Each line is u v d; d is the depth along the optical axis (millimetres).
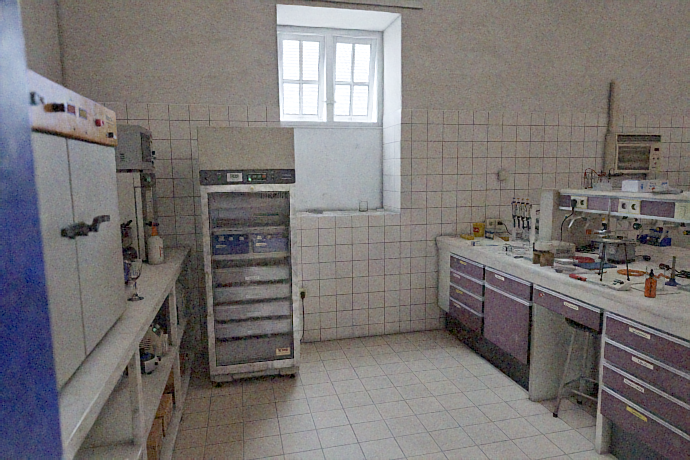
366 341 3963
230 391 3083
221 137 2874
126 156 2863
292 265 3081
